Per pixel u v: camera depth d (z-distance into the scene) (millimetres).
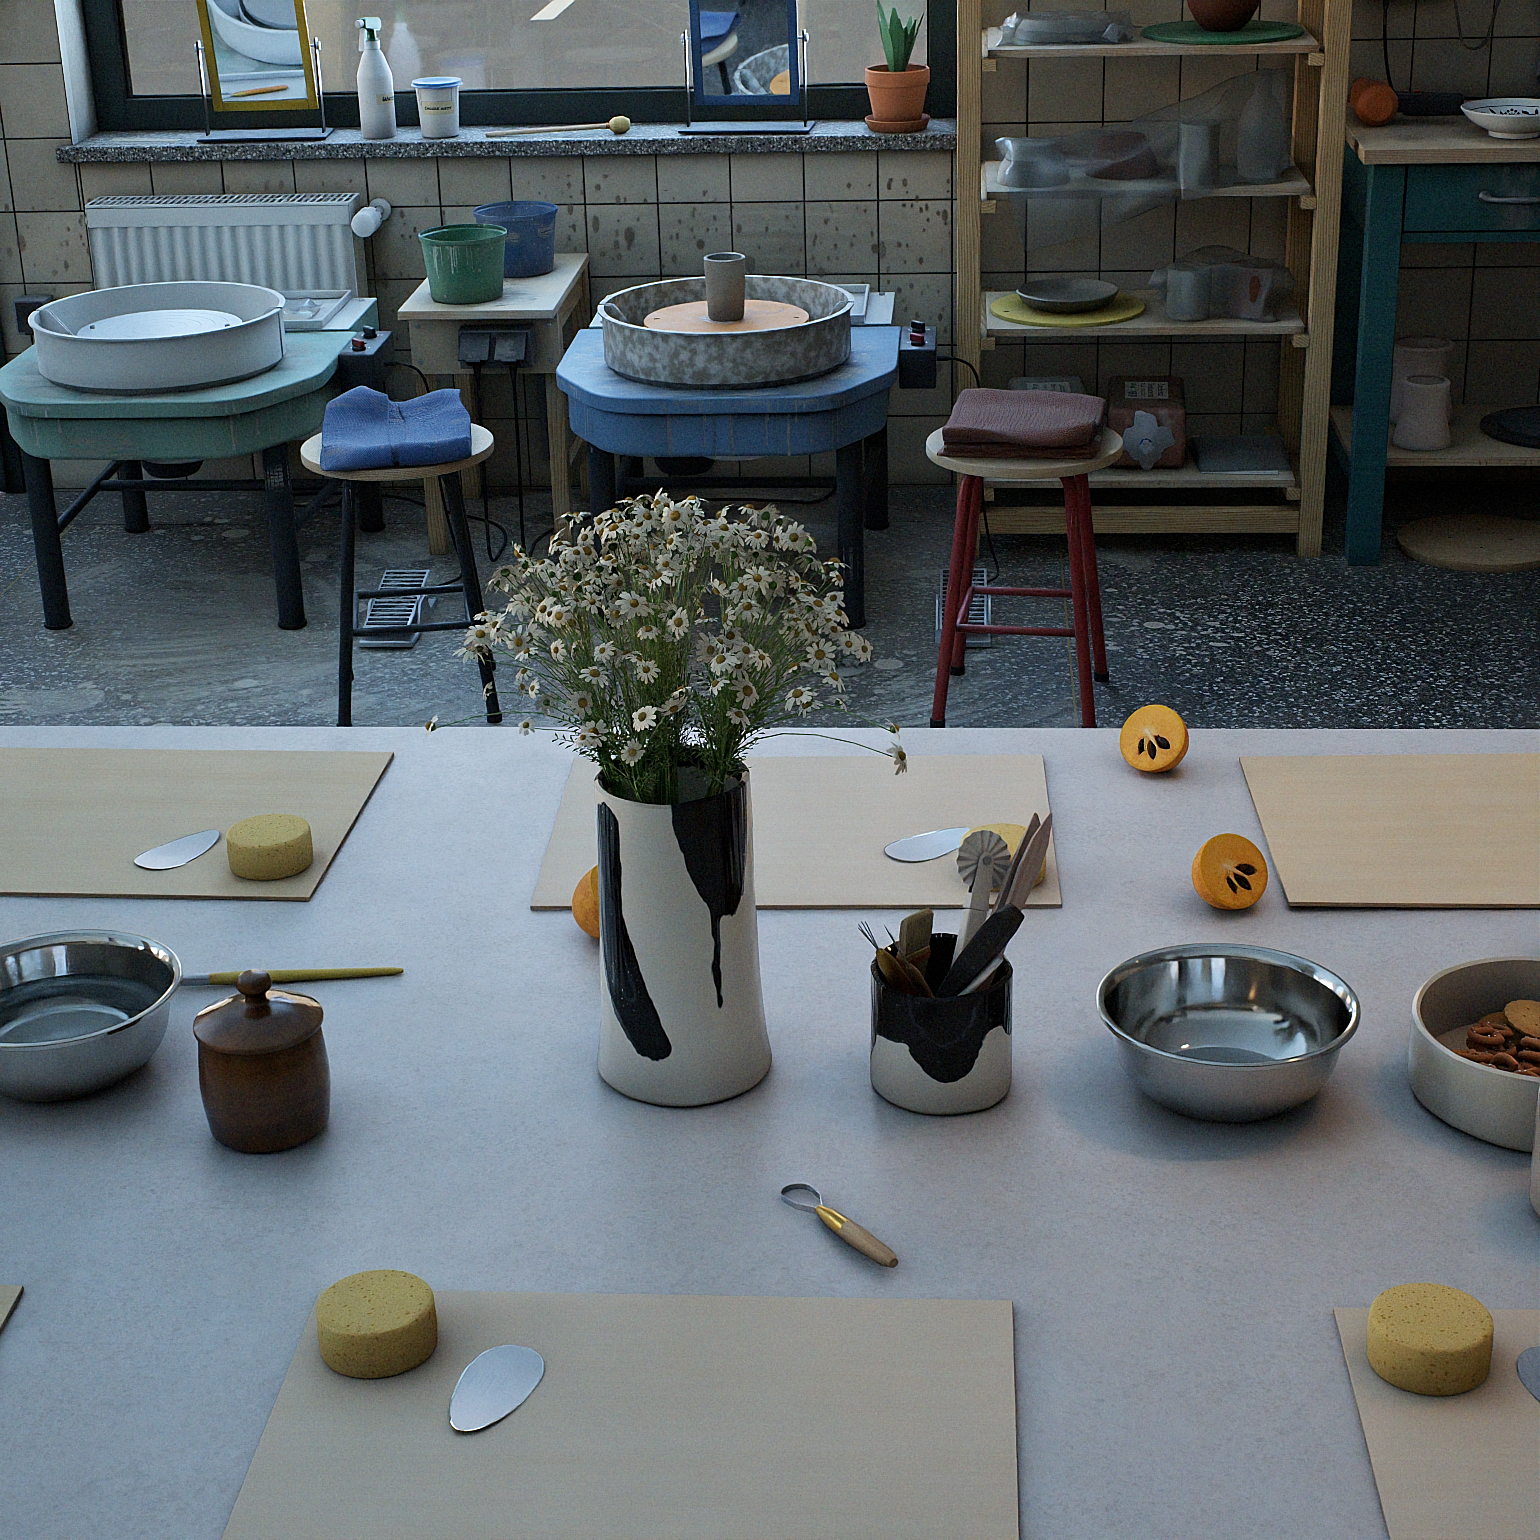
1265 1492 1339
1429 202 4804
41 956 1830
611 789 1686
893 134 5329
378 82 5408
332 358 4894
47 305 4891
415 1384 1436
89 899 2027
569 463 5233
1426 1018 1733
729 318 4734
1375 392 4944
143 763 2268
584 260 5400
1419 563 5088
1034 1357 1450
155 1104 1734
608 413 4629
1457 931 1914
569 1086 1741
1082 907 1967
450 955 1922
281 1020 1654
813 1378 1431
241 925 1978
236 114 5607
